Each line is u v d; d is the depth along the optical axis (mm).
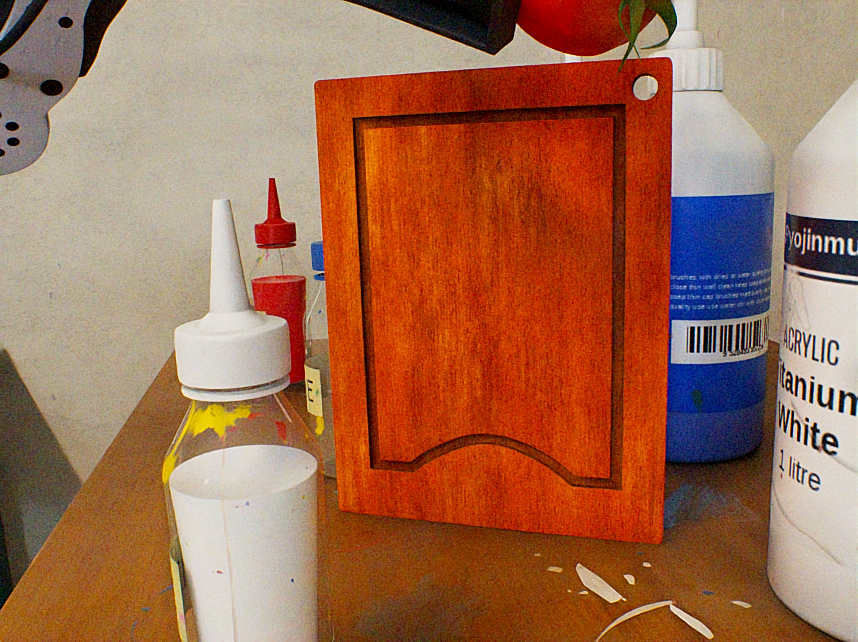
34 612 310
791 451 283
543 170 333
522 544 355
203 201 1269
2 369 1269
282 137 1269
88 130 1223
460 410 365
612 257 332
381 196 357
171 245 1274
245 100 1250
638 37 1004
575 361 345
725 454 436
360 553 353
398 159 352
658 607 300
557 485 358
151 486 435
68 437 1305
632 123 319
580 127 325
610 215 328
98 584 331
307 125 1271
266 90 1252
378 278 365
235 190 1273
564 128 327
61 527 386
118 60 1211
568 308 341
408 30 1267
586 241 333
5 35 344
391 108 348
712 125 414
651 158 319
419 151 348
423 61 1280
